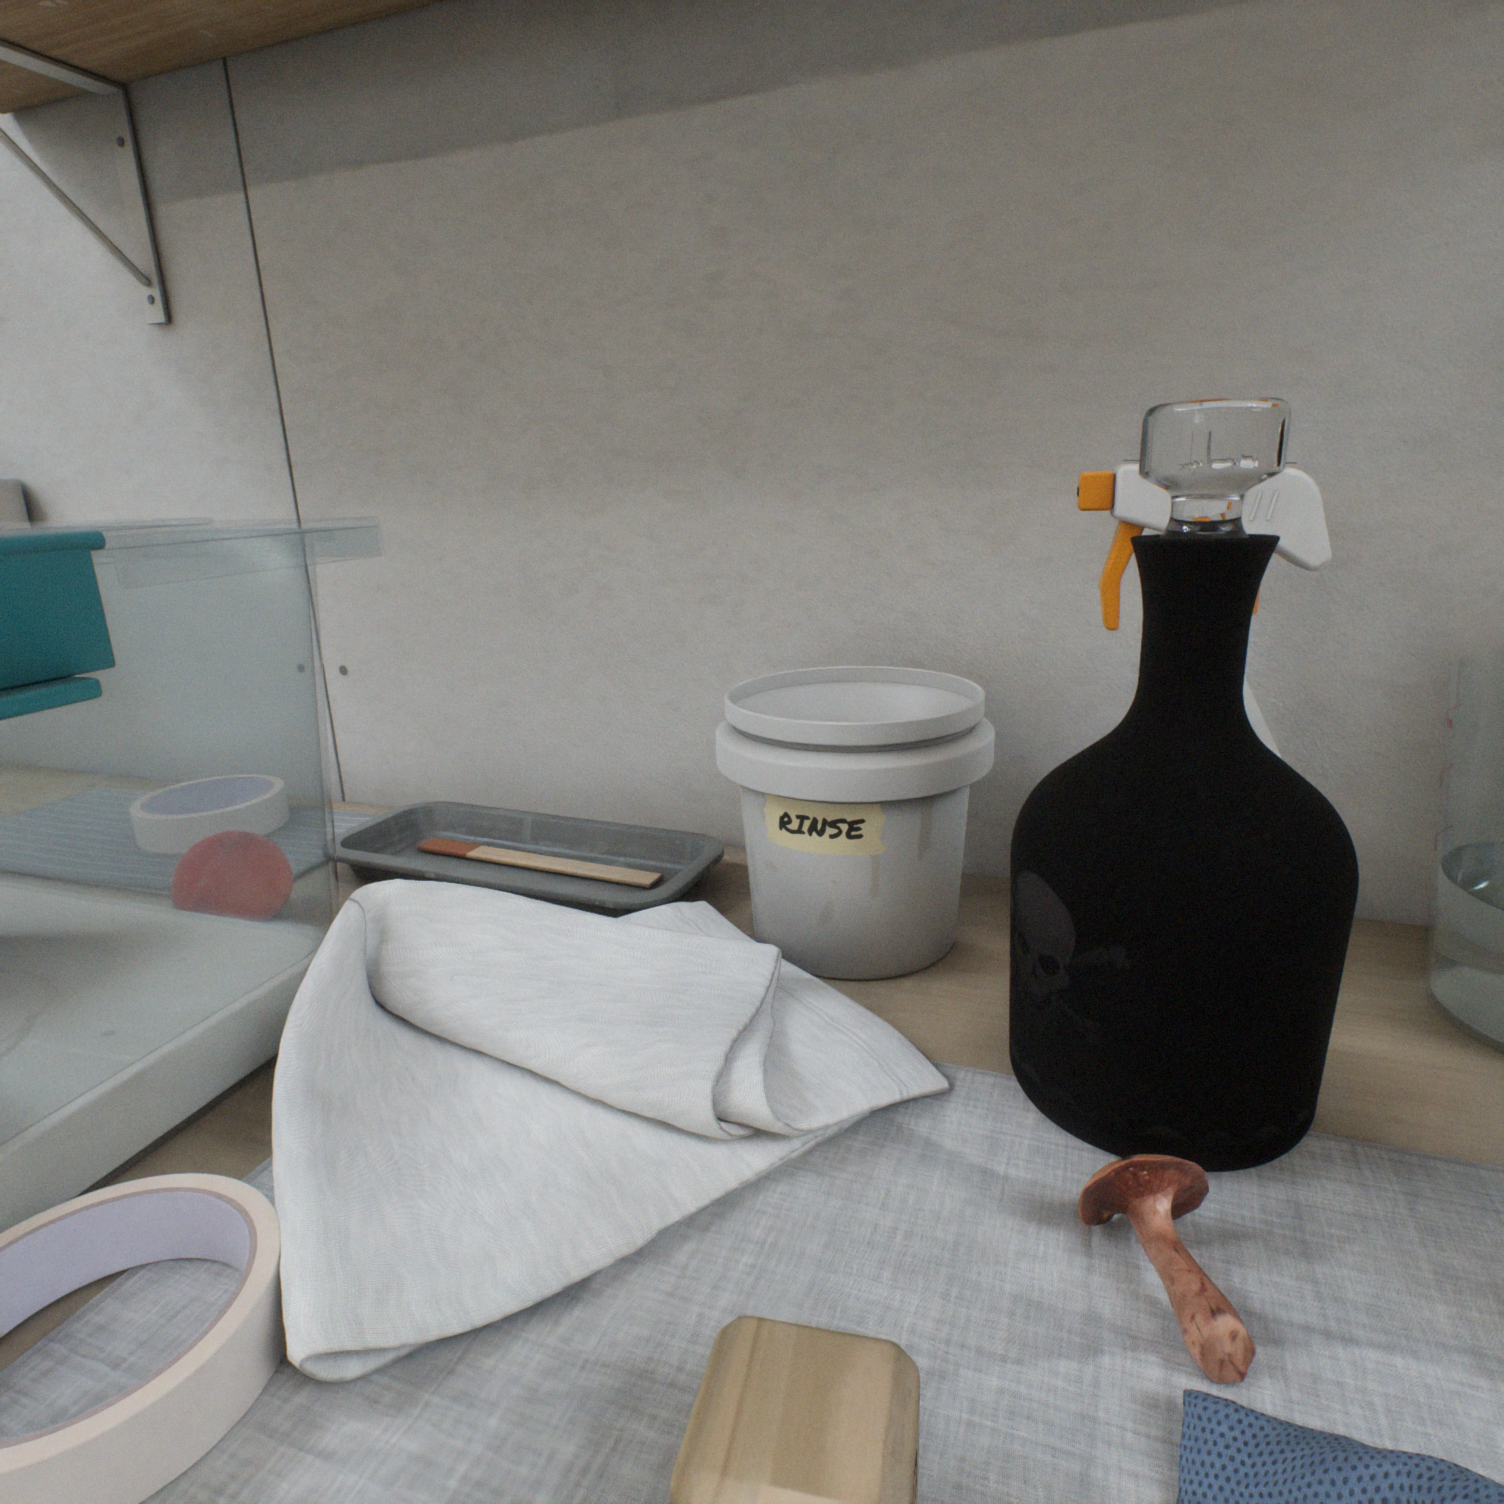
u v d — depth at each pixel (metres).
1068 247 0.451
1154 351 0.450
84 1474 0.210
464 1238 0.278
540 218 0.541
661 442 0.551
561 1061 0.339
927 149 0.461
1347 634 0.452
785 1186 0.311
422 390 0.600
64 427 0.721
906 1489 0.177
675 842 0.561
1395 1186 0.302
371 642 0.670
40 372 0.715
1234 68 0.411
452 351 0.584
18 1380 0.252
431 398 0.599
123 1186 0.286
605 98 0.510
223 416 0.663
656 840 0.566
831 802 0.409
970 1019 0.404
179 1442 0.224
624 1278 0.277
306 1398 0.244
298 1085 0.306
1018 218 0.455
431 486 0.616
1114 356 0.456
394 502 0.630
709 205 0.506
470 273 0.566
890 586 0.526
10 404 0.735
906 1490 0.177
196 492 0.691
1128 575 0.480
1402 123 0.396
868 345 0.496
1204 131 0.420
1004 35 0.437
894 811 0.410
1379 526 0.436
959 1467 0.221
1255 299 0.430
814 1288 0.271
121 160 0.629
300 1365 0.234
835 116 0.472
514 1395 0.243
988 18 0.438
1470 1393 0.235
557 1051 0.341
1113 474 0.395
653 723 0.604
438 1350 0.256
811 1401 0.190
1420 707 0.450
